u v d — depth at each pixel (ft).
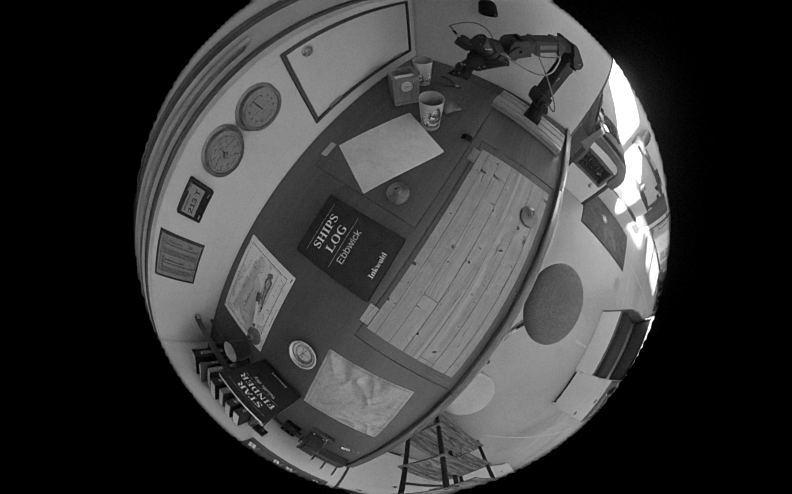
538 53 0.947
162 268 0.709
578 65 0.820
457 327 1.589
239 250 1.923
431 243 1.803
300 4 0.373
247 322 1.675
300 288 1.769
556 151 1.932
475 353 1.507
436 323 1.615
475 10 1.258
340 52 1.575
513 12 0.945
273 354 1.577
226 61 0.342
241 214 1.763
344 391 1.458
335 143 2.181
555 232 4.414
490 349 1.438
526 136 2.066
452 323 1.603
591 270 3.978
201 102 0.521
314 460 0.810
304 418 1.319
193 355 0.801
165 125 0.183
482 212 1.844
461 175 1.977
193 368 0.727
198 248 1.263
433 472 1.239
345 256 1.759
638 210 2.933
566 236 4.350
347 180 2.031
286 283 1.782
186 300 1.132
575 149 3.579
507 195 1.872
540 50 0.911
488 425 3.051
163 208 0.668
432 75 2.450
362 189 1.988
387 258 1.732
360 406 1.399
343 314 1.686
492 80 2.338
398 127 2.173
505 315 1.578
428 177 1.977
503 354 3.743
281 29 0.618
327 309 1.704
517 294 1.614
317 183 2.053
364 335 1.625
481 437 2.892
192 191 0.976
